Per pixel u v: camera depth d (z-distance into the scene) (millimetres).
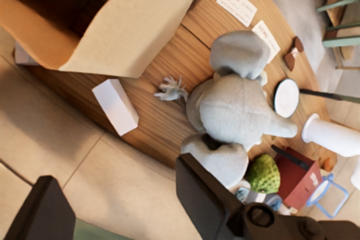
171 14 111
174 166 356
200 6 258
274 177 312
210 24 274
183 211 230
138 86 285
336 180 675
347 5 1066
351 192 537
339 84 1714
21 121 130
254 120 136
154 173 287
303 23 1239
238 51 151
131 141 315
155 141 326
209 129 170
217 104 150
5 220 50
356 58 1708
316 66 1460
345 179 618
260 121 137
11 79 157
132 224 142
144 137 318
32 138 129
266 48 126
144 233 140
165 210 204
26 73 206
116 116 230
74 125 223
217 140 166
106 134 285
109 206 144
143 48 124
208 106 159
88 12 217
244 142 147
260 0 274
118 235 107
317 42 1359
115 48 63
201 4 257
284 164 405
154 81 289
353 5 962
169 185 283
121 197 170
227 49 165
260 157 384
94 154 205
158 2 63
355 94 1997
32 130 137
